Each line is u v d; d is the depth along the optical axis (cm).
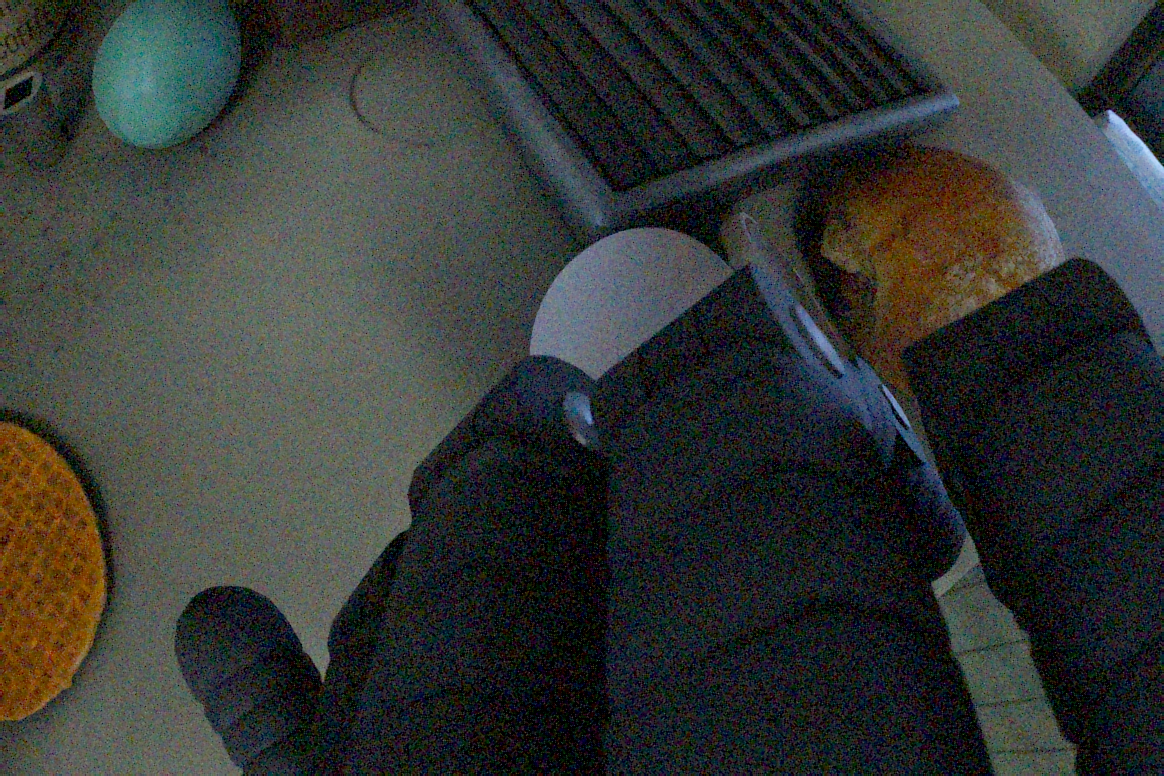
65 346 20.1
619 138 26.9
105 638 17.0
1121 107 85.1
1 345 19.5
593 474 5.9
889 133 28.8
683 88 26.5
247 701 6.8
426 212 24.6
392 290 23.2
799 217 27.5
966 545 23.3
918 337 22.2
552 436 5.9
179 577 18.3
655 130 27.4
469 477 5.6
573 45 26.3
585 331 21.1
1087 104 89.4
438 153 25.7
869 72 31.9
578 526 5.3
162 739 16.3
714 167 24.8
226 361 21.2
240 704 6.7
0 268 20.5
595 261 21.3
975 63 35.5
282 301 22.3
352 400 21.5
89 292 21.0
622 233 21.0
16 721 15.0
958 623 81.2
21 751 14.6
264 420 20.7
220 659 6.9
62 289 20.8
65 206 22.0
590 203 23.4
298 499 20.0
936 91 29.8
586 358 21.0
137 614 17.6
